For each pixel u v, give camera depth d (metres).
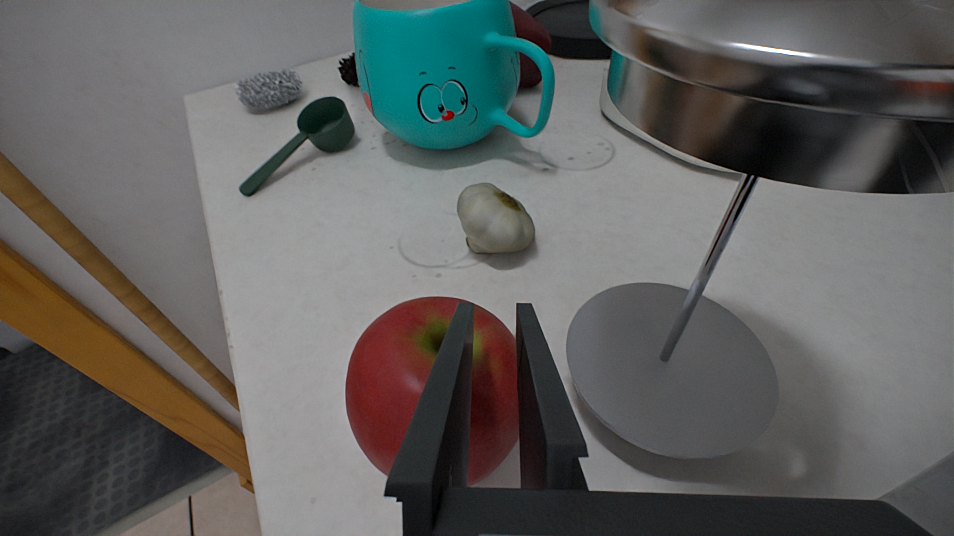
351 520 0.159
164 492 1.047
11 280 0.485
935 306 0.204
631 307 0.186
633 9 0.067
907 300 0.208
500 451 0.134
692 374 0.162
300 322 0.228
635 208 0.273
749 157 0.066
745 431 0.145
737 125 0.065
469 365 0.102
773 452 0.164
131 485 1.066
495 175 0.313
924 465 0.157
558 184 0.298
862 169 0.061
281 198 0.313
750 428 0.146
